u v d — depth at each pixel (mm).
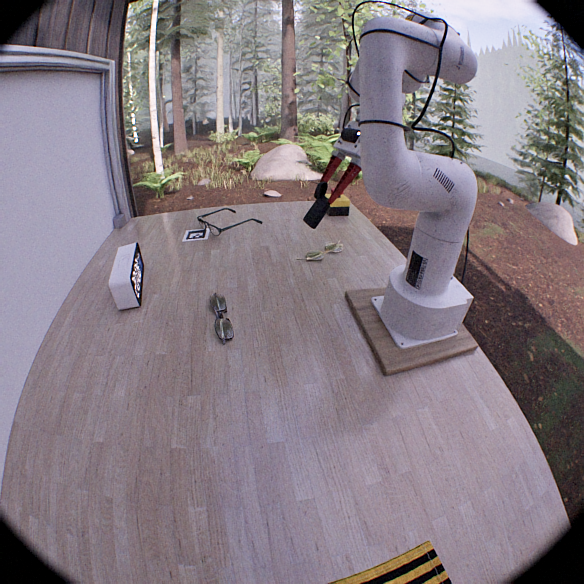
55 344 398
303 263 639
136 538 170
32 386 308
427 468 261
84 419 291
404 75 355
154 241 732
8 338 286
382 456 284
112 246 716
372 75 245
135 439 286
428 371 389
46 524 123
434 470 256
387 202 317
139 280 544
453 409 327
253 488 254
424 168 286
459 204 308
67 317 463
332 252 683
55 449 234
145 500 219
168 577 135
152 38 3022
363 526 210
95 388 340
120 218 807
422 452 281
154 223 839
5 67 128
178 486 244
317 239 738
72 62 327
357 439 307
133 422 307
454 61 222
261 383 380
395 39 209
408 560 159
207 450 290
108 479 228
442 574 125
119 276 465
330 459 286
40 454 215
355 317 494
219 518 218
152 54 3250
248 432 316
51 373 343
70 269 544
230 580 149
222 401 352
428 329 405
